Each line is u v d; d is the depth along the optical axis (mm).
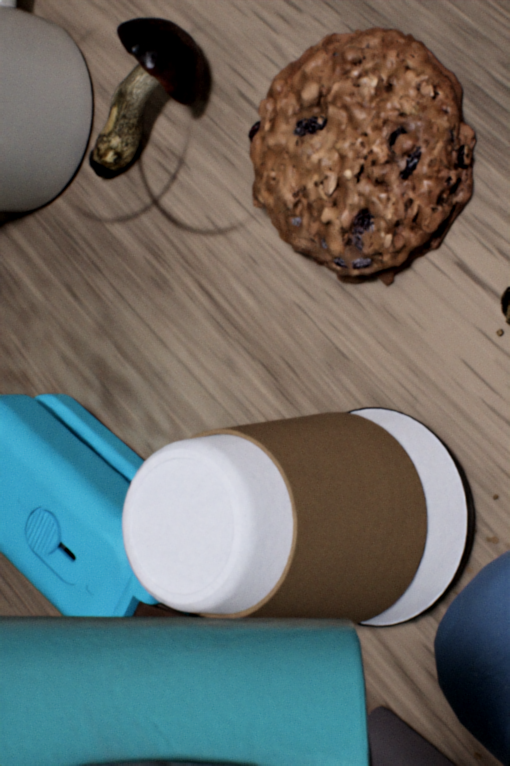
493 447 438
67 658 54
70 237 545
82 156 541
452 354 446
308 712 52
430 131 430
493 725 105
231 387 499
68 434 510
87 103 531
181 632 56
